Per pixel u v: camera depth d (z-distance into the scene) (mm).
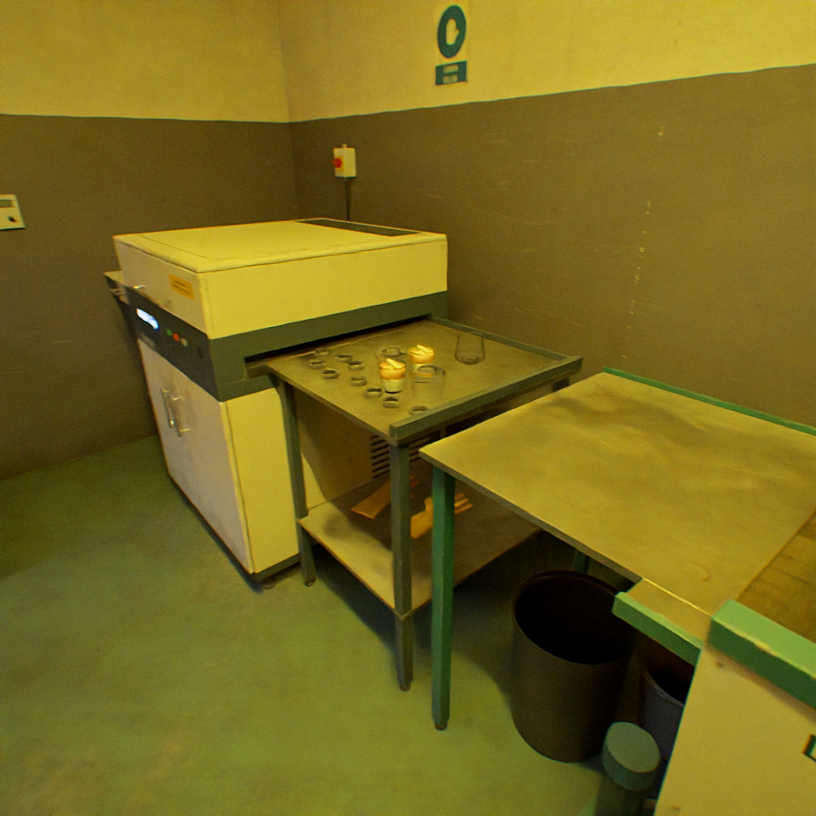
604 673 1289
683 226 1620
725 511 964
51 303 2675
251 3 2816
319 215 3146
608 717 1404
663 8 1505
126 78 2581
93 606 1988
